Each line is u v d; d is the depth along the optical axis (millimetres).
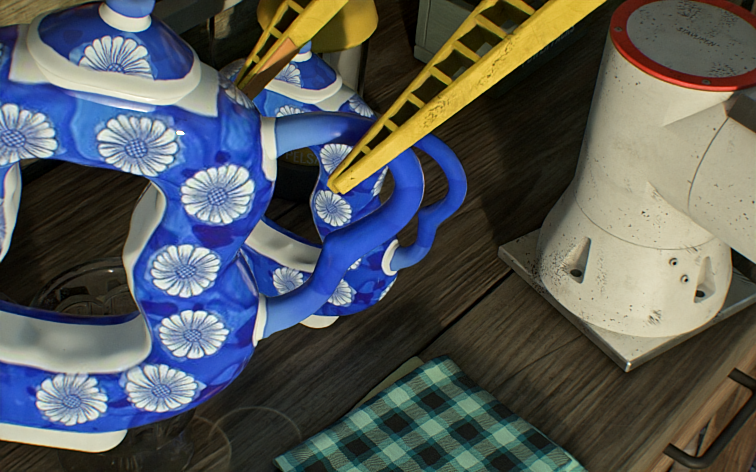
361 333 978
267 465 880
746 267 1067
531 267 1030
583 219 973
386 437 895
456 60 495
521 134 1177
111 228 1042
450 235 1068
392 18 1302
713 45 893
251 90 517
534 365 967
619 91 894
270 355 954
